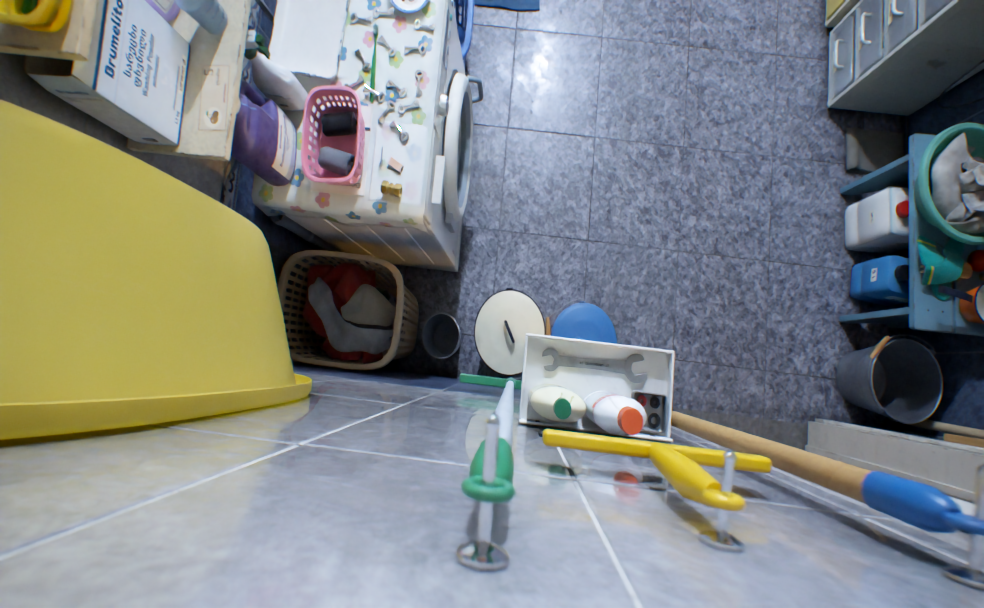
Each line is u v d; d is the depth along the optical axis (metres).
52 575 0.171
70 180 0.403
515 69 2.206
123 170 0.453
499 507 0.315
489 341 1.820
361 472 0.360
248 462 0.353
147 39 0.878
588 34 2.215
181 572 0.184
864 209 1.983
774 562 0.273
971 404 1.739
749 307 2.088
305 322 1.797
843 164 2.137
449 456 0.454
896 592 0.251
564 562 0.238
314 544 0.224
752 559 0.274
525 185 2.156
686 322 2.088
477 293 2.116
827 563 0.283
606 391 0.759
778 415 2.045
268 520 0.246
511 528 0.278
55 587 0.164
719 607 0.209
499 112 2.189
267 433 0.459
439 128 1.396
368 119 1.302
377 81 1.316
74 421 0.352
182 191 0.528
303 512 0.263
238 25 0.996
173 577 0.180
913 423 1.790
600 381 0.789
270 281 0.720
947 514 0.289
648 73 2.192
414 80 1.314
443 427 0.628
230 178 1.328
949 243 1.690
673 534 0.302
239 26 0.996
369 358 1.670
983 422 1.690
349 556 0.215
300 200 1.289
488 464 0.225
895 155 2.125
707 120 2.167
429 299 2.118
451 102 1.497
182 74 0.972
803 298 2.087
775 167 2.142
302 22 1.333
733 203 2.130
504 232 2.139
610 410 0.632
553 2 2.232
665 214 2.132
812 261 2.101
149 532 0.215
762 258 2.106
